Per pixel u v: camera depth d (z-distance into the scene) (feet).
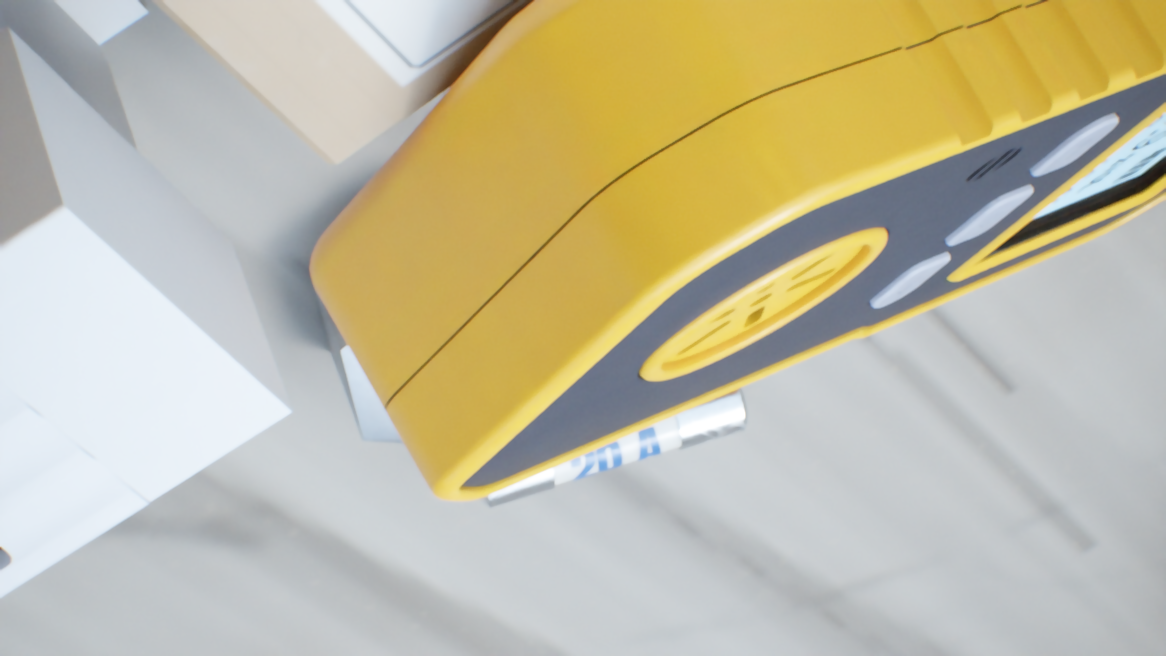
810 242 0.949
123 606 1.368
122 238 0.848
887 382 1.431
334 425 1.326
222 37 0.905
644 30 0.892
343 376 1.251
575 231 0.906
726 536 1.477
